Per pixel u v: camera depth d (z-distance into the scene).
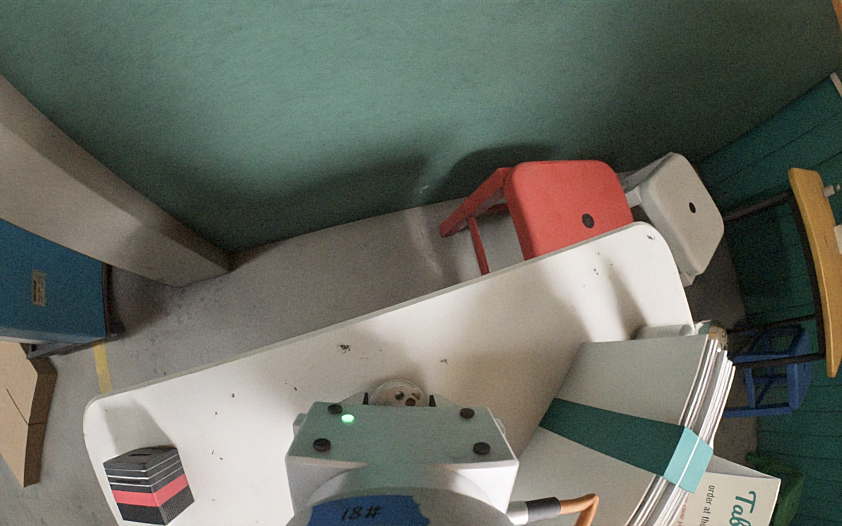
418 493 0.069
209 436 0.185
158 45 0.229
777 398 0.913
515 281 0.235
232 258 0.910
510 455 0.095
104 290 0.717
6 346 0.587
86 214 0.356
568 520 0.125
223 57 0.294
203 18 0.229
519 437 0.212
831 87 0.341
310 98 0.428
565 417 0.192
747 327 0.965
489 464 0.091
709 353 0.112
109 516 0.631
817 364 0.670
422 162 0.737
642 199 0.648
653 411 0.125
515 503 0.102
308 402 0.200
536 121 0.661
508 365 0.222
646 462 0.108
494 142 0.722
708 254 0.609
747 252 1.094
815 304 0.409
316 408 0.123
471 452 0.098
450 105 0.543
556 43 0.412
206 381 0.193
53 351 0.603
